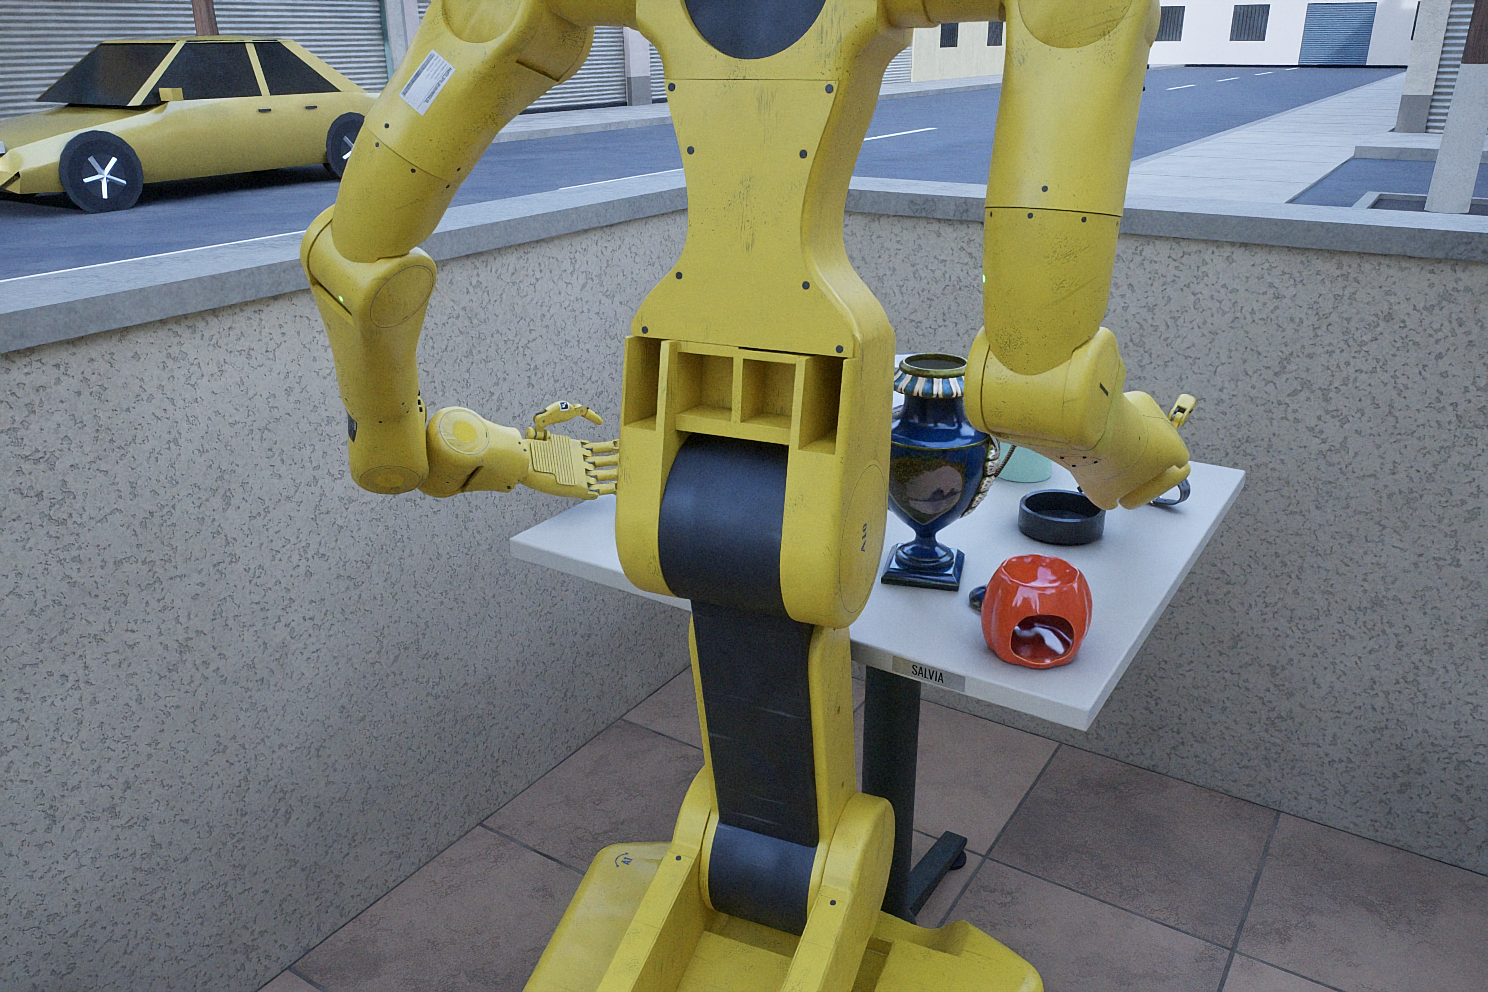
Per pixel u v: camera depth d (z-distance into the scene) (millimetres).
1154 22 784
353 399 1153
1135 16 732
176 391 1394
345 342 1071
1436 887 1865
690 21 860
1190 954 1734
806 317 874
